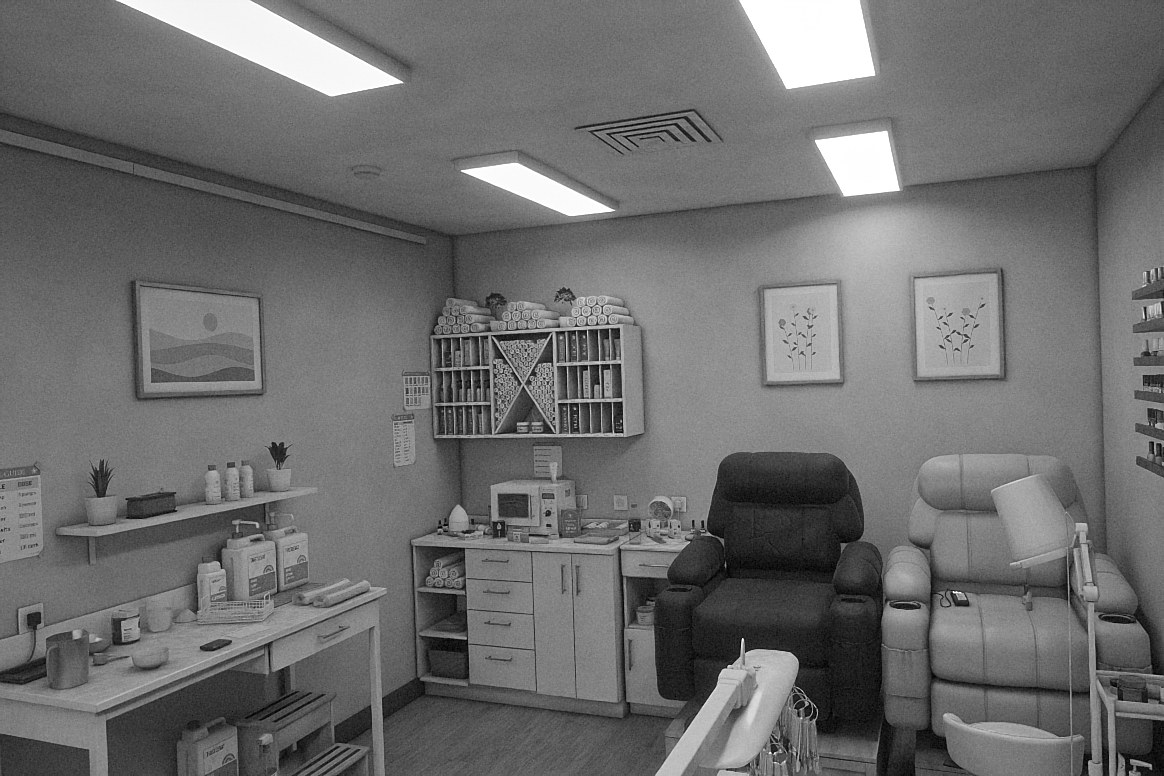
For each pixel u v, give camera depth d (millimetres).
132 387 3230
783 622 3412
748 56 2530
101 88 2611
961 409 4335
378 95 2759
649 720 4470
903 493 4447
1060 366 4166
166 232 3393
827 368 4563
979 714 3150
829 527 3913
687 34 2352
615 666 4446
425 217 4790
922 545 3810
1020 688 3137
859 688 3315
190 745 3253
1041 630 3114
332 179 3846
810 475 3932
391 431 4752
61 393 2968
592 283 5067
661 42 2402
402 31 2267
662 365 4918
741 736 1267
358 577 4448
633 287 4973
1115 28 2414
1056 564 3549
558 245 5144
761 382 4708
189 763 3255
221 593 3458
